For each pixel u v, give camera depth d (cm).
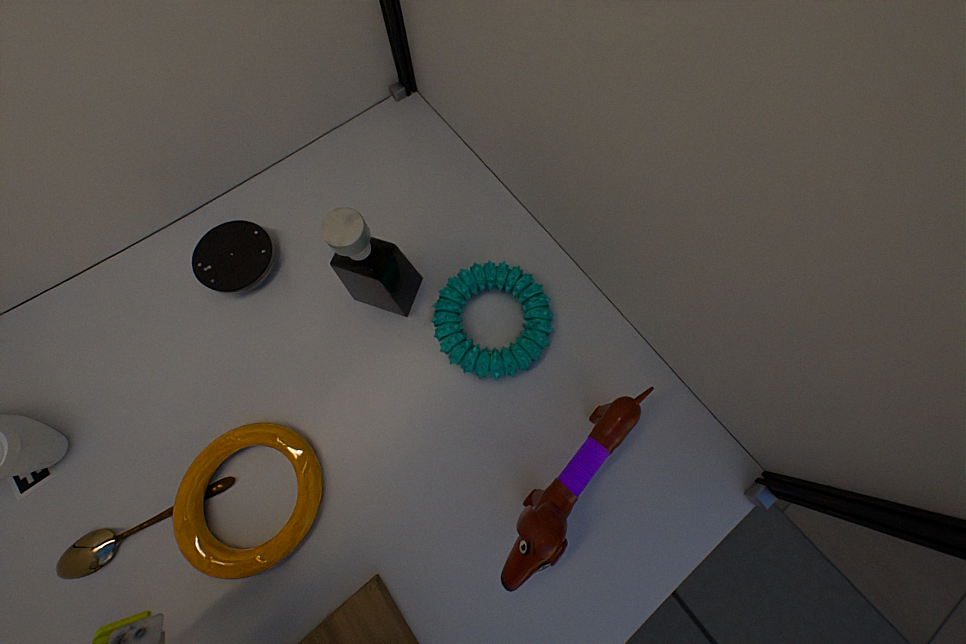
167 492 42.2
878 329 22.7
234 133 47.3
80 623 39.0
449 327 43.6
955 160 16.1
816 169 20.0
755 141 21.6
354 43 47.9
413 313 48.2
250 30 39.9
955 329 19.8
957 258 18.0
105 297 48.6
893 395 24.7
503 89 38.9
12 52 31.7
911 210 18.1
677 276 34.6
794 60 18.1
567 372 46.2
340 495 42.2
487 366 42.8
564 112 33.4
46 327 47.5
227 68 41.3
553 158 39.3
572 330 47.7
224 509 41.7
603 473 43.0
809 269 23.7
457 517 41.6
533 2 28.6
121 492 42.3
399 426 44.3
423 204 52.7
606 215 37.9
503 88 38.8
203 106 42.7
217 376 45.8
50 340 47.0
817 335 26.3
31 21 31.1
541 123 37.2
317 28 43.8
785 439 36.5
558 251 50.8
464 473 42.9
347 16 44.8
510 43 33.6
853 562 102.6
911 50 15.2
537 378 46.0
